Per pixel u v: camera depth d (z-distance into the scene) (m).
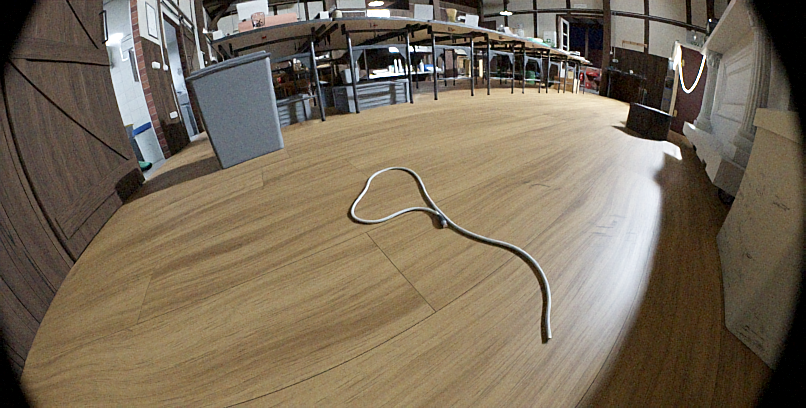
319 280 0.382
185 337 0.267
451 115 1.403
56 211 0.320
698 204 0.392
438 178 0.662
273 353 0.265
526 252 0.387
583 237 0.393
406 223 0.498
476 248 0.414
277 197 0.660
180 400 0.175
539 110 1.583
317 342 0.283
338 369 0.249
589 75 6.953
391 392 0.222
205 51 3.498
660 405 0.103
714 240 0.258
